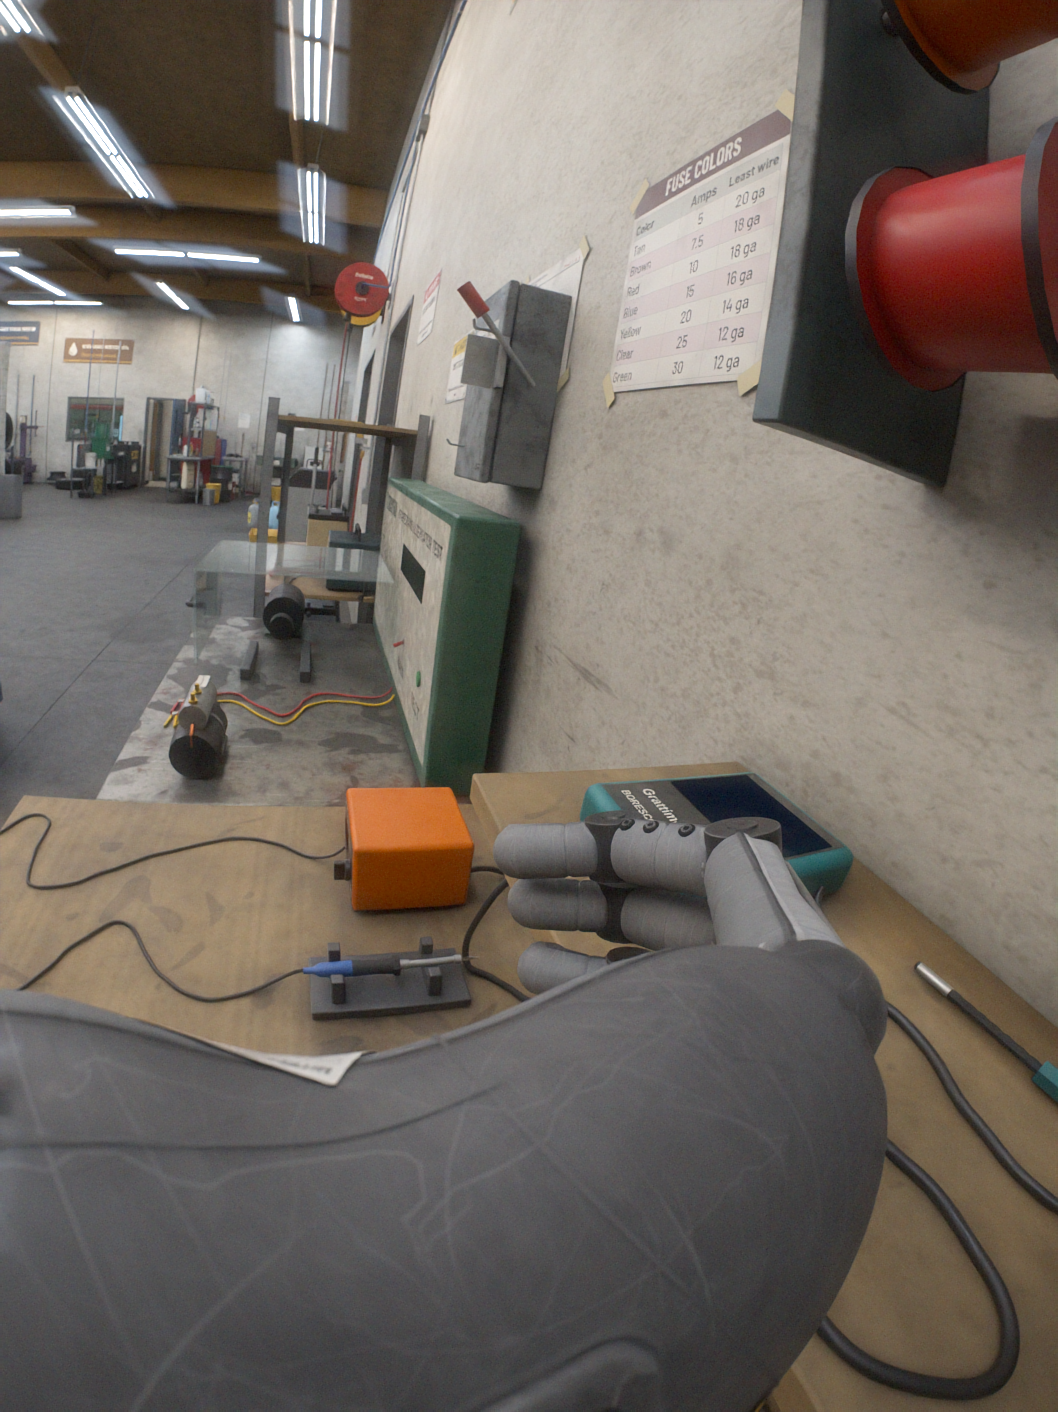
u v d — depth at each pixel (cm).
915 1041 18.7
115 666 305.2
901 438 25.8
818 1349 8.5
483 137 144.4
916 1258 10.4
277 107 442.8
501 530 84.2
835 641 36.1
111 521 747.5
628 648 62.0
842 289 22.0
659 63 54.1
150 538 665.7
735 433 46.2
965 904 25.3
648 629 58.5
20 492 685.2
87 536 630.4
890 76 18.8
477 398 87.6
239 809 72.9
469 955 56.9
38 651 301.1
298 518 625.3
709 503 49.6
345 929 57.1
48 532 624.7
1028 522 23.4
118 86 369.0
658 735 55.8
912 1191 12.6
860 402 24.2
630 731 60.7
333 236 793.9
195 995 44.0
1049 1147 13.1
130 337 1108.6
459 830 62.6
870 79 18.6
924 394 25.4
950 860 26.6
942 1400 6.8
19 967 40.1
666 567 55.8
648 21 55.6
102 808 65.4
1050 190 11.0
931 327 17.5
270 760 96.9
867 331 19.5
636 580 61.0
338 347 1278.5
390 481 159.8
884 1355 8.1
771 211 39.6
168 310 1117.9
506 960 57.0
